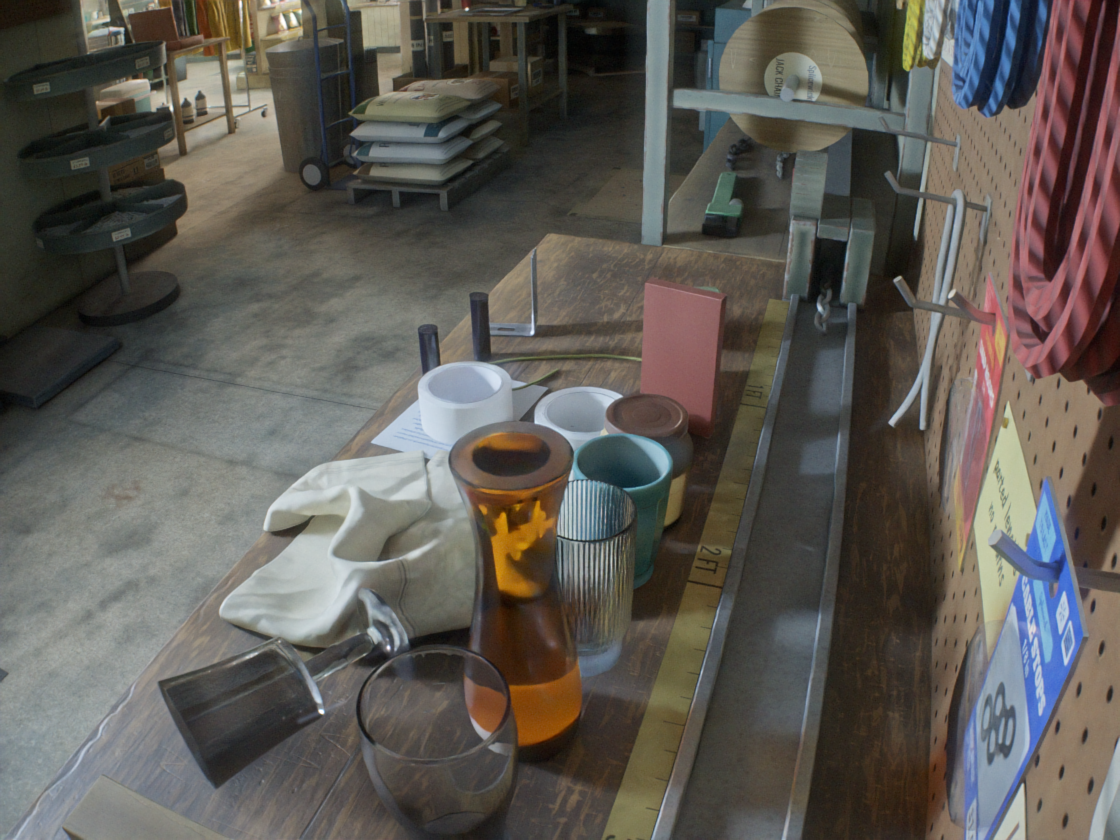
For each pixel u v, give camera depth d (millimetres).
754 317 1161
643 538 679
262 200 4626
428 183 4348
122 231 3010
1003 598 459
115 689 1691
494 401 887
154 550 2098
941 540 701
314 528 782
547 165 5037
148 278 3569
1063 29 191
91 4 9427
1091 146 196
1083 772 276
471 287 3485
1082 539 344
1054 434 417
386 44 9521
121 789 473
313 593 705
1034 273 206
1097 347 175
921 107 1141
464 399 973
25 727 1570
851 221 1145
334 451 2489
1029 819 320
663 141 1302
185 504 2268
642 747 577
